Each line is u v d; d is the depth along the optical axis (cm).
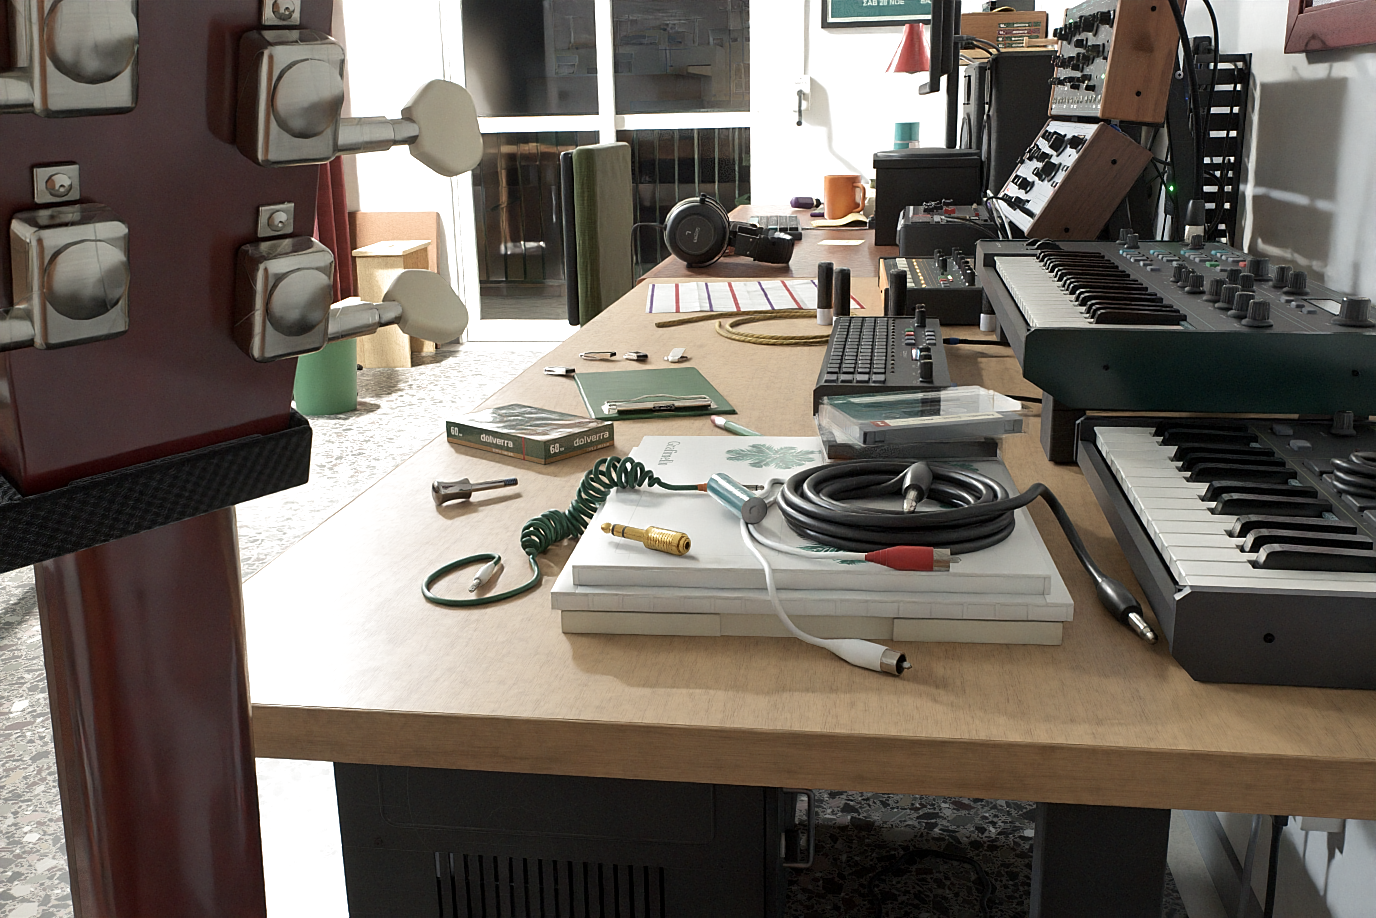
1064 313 89.3
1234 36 168.3
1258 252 156.0
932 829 180.4
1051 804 83.2
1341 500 64.9
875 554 58.7
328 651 59.2
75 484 25.2
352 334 27.4
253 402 27.6
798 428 98.5
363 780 132.8
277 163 23.8
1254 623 52.9
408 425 424.5
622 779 128.3
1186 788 48.7
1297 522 60.2
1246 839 156.4
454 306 29.1
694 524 66.0
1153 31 131.6
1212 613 53.1
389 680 56.0
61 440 24.7
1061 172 141.8
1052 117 209.4
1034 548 61.3
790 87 524.6
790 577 59.4
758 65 531.2
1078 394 81.2
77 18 19.6
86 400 24.6
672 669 56.5
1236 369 79.2
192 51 22.6
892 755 50.1
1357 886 121.2
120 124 22.3
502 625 61.8
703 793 127.3
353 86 551.4
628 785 128.3
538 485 85.0
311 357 434.6
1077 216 137.5
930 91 206.5
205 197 24.3
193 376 26.1
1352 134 126.1
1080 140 138.0
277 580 68.5
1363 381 78.2
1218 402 79.9
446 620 62.5
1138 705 52.1
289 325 25.6
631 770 52.0
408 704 53.7
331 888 169.8
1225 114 164.6
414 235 557.4
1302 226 140.2
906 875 169.8
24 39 19.7
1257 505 63.7
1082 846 83.7
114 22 20.1
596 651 58.5
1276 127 150.0
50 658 28.3
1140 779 48.9
